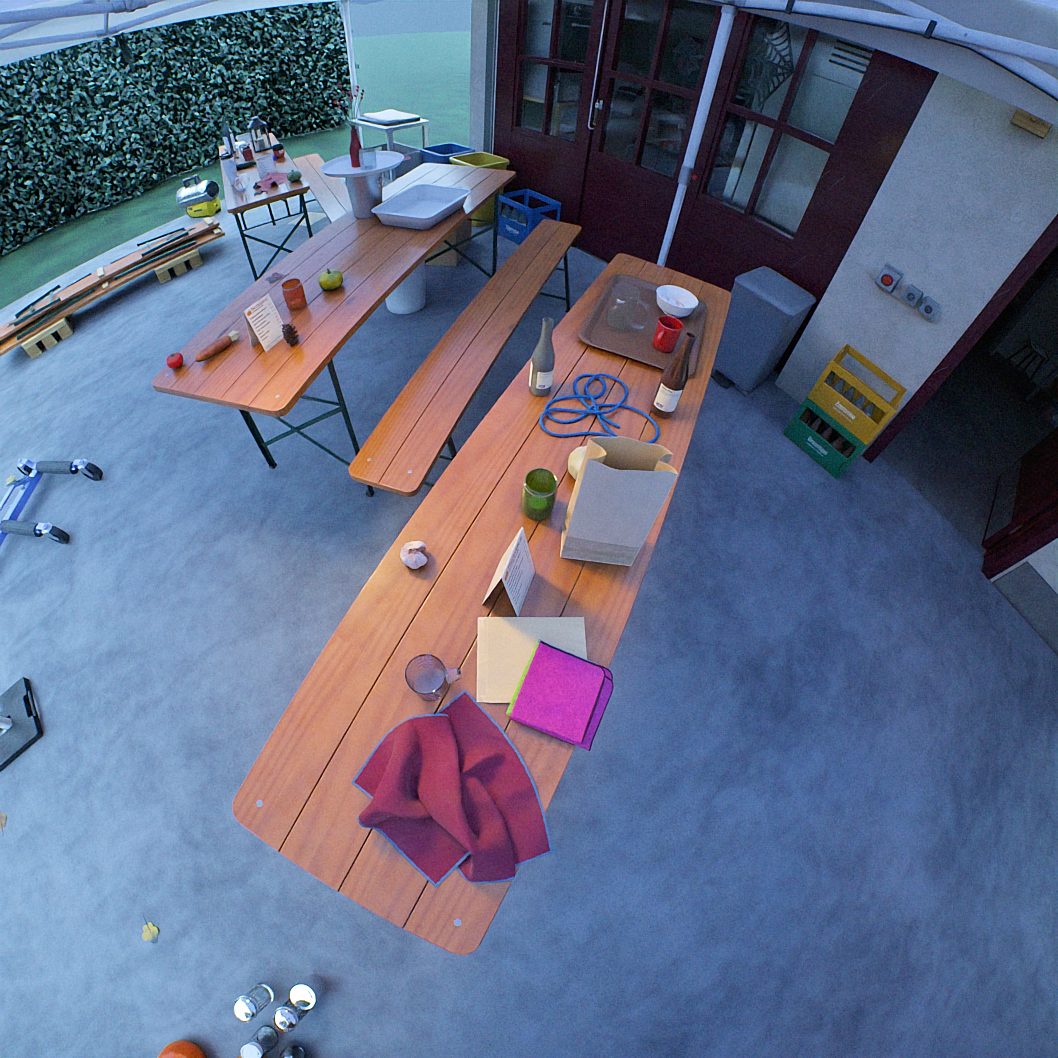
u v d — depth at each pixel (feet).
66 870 3.299
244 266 9.674
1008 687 5.355
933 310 5.048
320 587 5.556
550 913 3.898
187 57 11.584
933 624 5.893
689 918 3.888
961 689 5.333
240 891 3.636
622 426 3.833
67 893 3.173
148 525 5.756
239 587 5.439
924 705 5.202
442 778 2.293
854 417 6.313
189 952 3.177
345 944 3.526
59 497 5.847
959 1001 3.096
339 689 2.588
